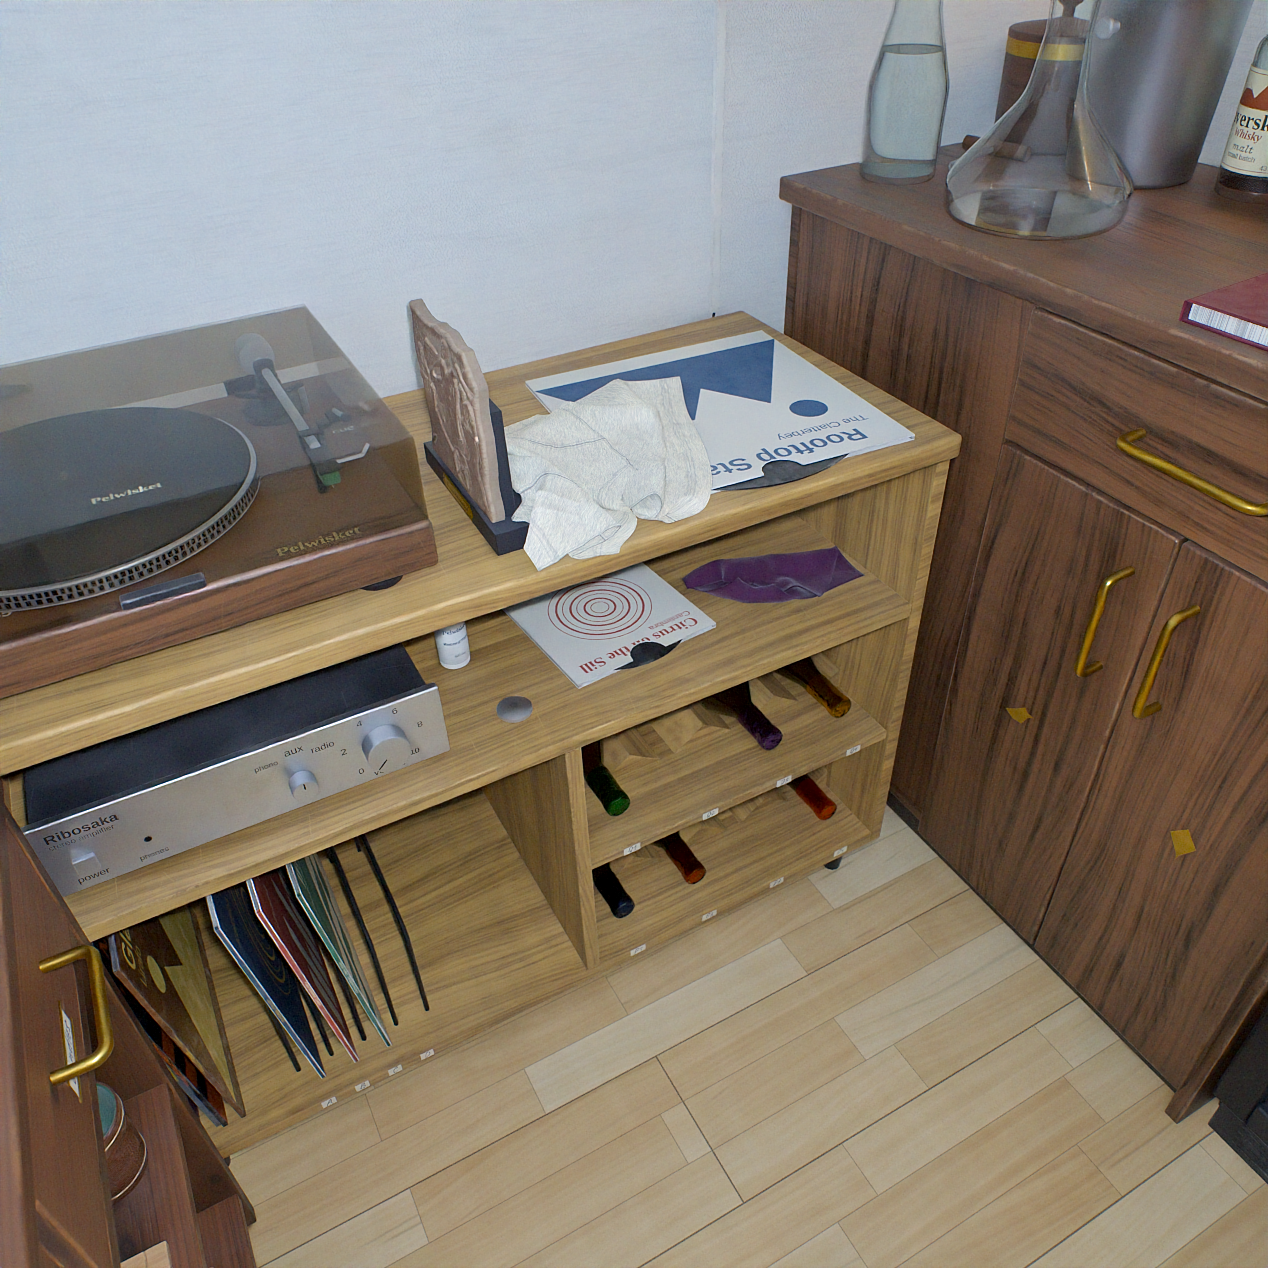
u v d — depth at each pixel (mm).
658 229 1248
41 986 670
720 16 1130
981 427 1131
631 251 1247
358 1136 1233
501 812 1463
